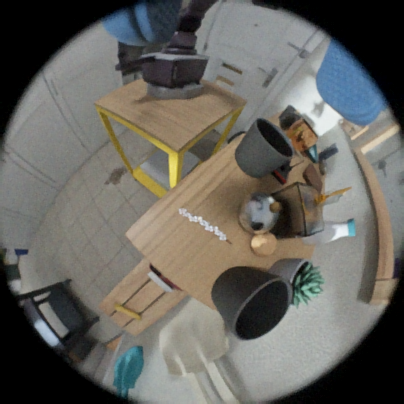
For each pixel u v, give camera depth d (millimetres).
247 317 110
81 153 823
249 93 803
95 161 998
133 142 1170
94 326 471
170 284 495
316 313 92
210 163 196
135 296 473
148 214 153
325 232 150
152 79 253
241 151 183
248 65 543
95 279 716
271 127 166
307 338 58
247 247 174
